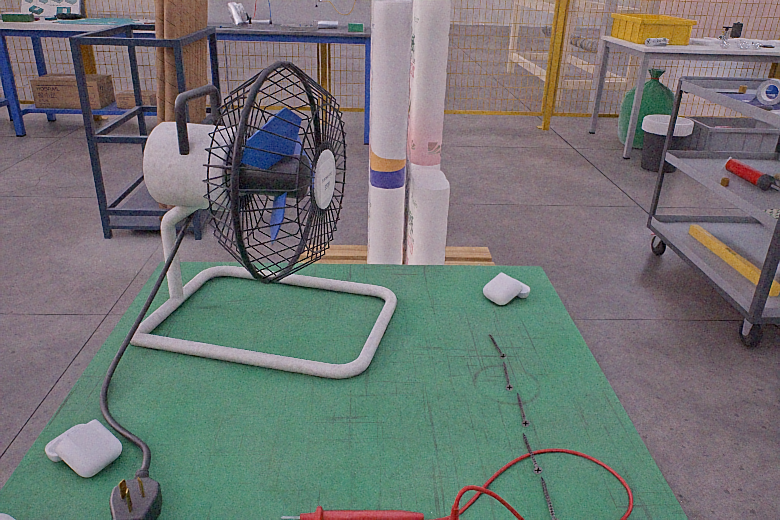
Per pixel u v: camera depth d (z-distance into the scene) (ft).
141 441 1.918
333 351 2.465
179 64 8.735
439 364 2.405
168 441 1.976
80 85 8.811
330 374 2.276
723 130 15.099
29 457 1.895
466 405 2.183
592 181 13.283
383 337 2.569
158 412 2.101
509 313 2.780
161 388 2.219
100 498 1.759
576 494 1.825
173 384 2.242
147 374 2.292
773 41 15.071
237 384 2.253
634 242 10.312
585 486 1.855
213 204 2.362
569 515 1.754
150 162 2.317
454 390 2.259
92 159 9.265
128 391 2.198
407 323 2.676
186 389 2.218
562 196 12.331
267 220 10.713
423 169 6.488
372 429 2.056
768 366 7.119
